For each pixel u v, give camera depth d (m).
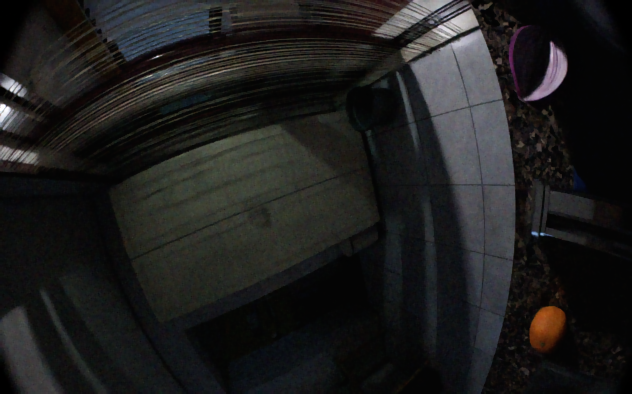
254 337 3.845
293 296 2.650
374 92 1.225
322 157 1.499
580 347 0.085
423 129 1.182
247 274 1.322
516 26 0.103
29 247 0.311
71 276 0.635
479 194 0.962
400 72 1.159
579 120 0.079
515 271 0.197
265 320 4.340
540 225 0.123
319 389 2.156
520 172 0.168
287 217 1.419
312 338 2.460
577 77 0.064
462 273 1.199
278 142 1.353
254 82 1.075
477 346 1.139
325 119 1.488
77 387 0.328
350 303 2.926
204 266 1.195
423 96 1.087
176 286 1.114
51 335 0.312
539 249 0.160
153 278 1.042
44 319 0.301
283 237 1.416
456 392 1.391
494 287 0.971
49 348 0.262
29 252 0.305
